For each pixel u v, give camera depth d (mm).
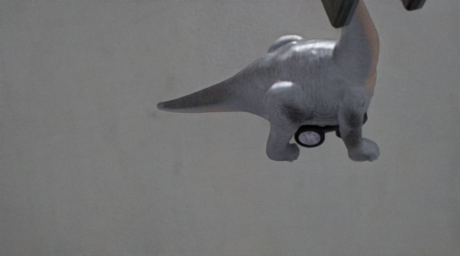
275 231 693
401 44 656
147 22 685
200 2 676
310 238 689
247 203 693
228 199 695
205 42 680
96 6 689
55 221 721
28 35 702
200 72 684
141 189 705
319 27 664
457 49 650
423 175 668
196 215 701
